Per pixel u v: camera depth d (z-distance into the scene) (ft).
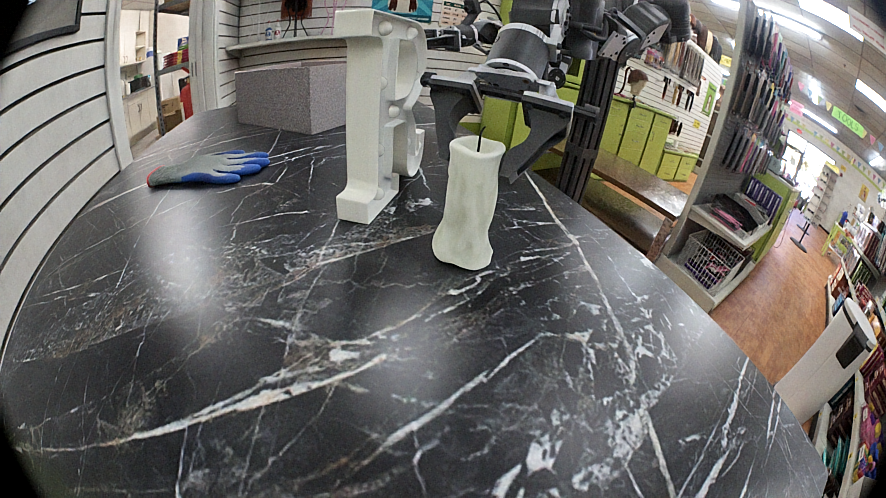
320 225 1.042
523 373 0.653
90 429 0.228
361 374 0.605
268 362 0.579
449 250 0.912
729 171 4.539
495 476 0.452
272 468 0.391
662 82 9.826
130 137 9.323
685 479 0.396
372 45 0.796
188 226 0.931
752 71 2.934
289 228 1.005
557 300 0.867
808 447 0.300
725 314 4.577
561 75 2.219
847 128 8.367
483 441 0.512
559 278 0.953
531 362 0.680
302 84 1.735
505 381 0.633
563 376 0.651
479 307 0.815
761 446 0.396
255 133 1.957
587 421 0.552
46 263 0.485
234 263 0.816
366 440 0.485
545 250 1.075
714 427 0.493
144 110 10.332
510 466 0.469
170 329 0.563
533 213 1.298
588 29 0.788
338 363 0.617
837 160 13.595
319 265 0.871
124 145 1.491
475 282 0.896
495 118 7.581
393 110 1.070
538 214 1.297
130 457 0.256
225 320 0.640
